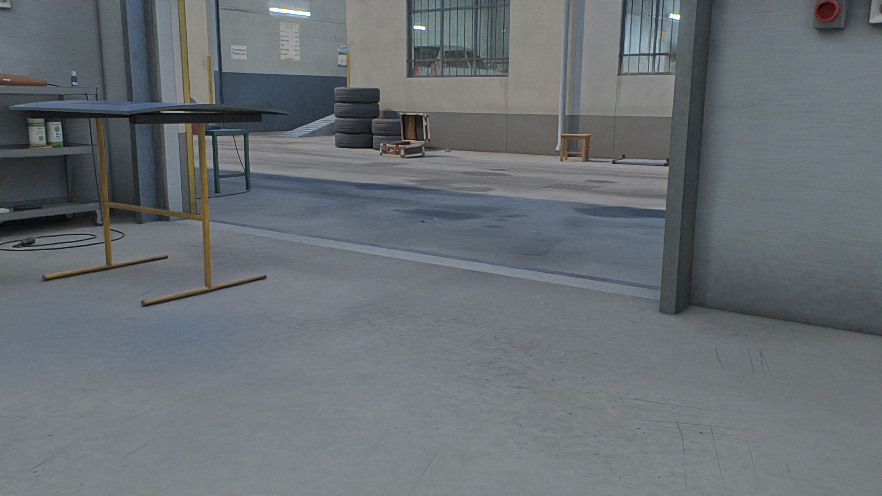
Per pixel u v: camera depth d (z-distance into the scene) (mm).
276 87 16783
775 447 1838
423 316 2884
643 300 3137
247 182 6621
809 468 1738
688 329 2753
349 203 5853
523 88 10768
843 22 2594
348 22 12407
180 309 2957
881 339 2666
